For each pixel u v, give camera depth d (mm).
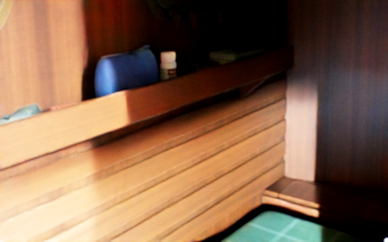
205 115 1683
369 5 1922
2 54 1073
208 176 1737
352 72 1999
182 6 1495
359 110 2013
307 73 2087
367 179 2049
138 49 1275
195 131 1661
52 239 1224
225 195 1854
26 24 1112
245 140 1911
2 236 1112
